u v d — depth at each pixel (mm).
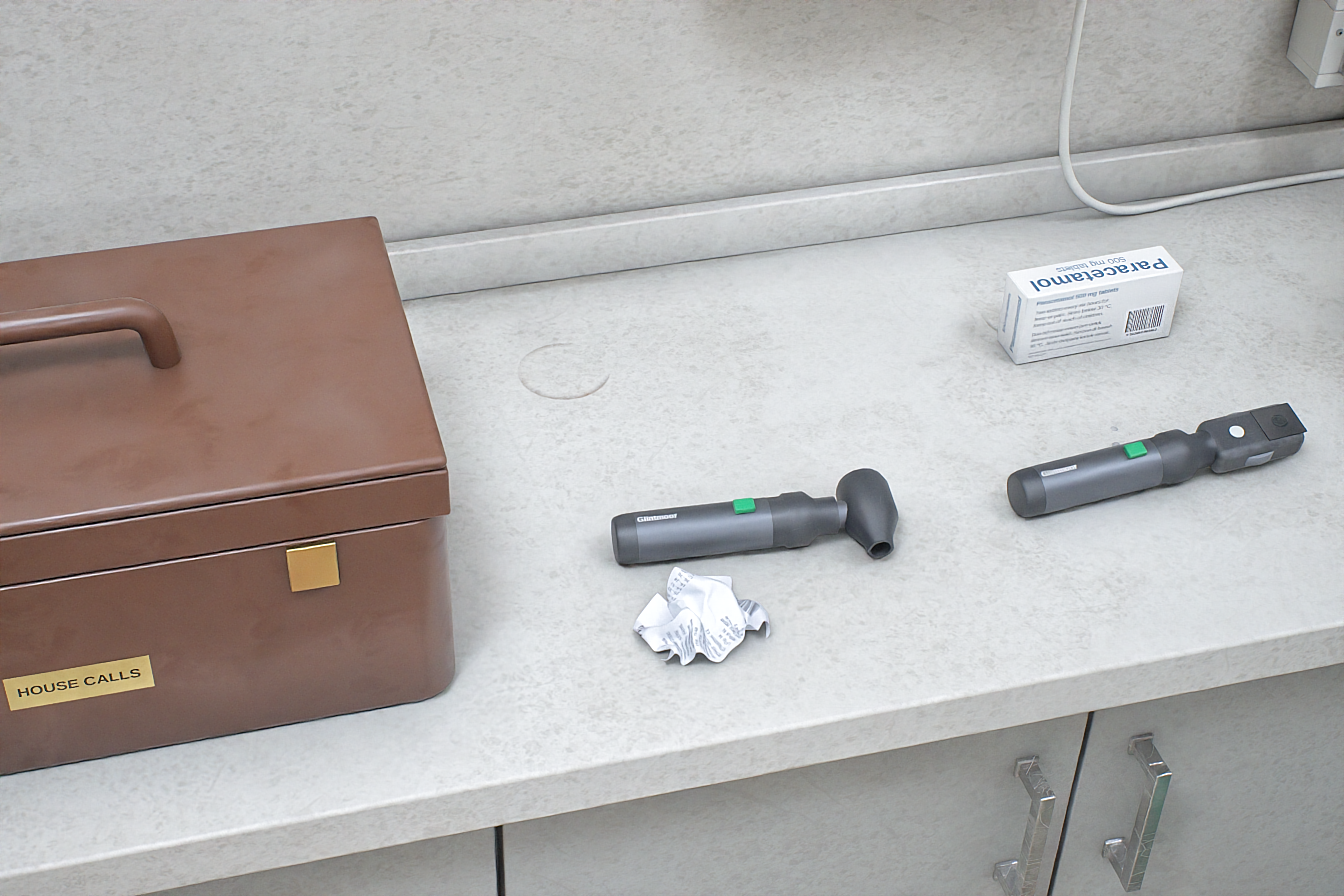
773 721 1077
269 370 1027
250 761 1048
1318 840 1326
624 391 1291
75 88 1219
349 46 1249
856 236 1425
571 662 1107
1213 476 1238
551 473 1228
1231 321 1362
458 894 1130
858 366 1316
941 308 1367
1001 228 1443
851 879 1218
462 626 1127
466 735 1065
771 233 1404
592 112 1324
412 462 976
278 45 1236
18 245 1276
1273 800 1283
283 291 1080
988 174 1423
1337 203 1477
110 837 1009
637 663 1108
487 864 1120
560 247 1365
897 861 1219
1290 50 1434
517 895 1144
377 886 1107
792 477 1230
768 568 1168
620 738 1066
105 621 986
